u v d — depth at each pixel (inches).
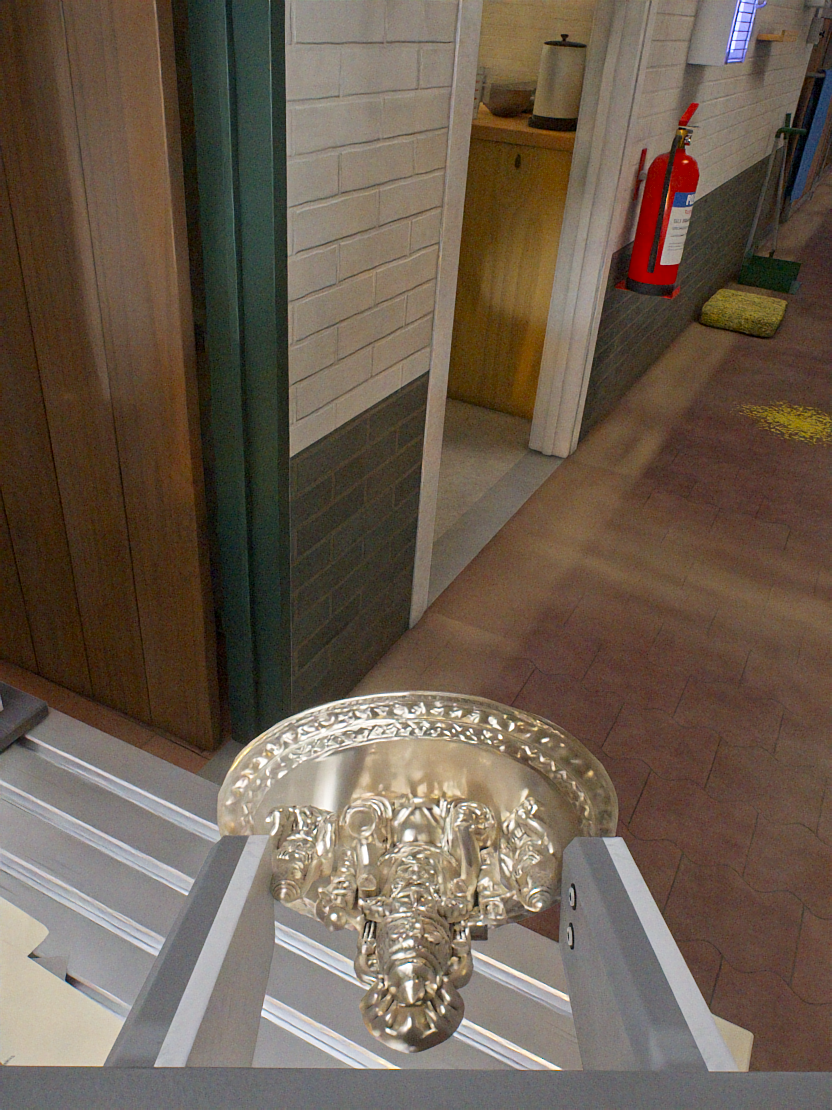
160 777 22.80
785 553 93.95
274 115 41.22
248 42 39.98
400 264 56.57
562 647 77.64
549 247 108.03
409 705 6.21
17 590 65.54
